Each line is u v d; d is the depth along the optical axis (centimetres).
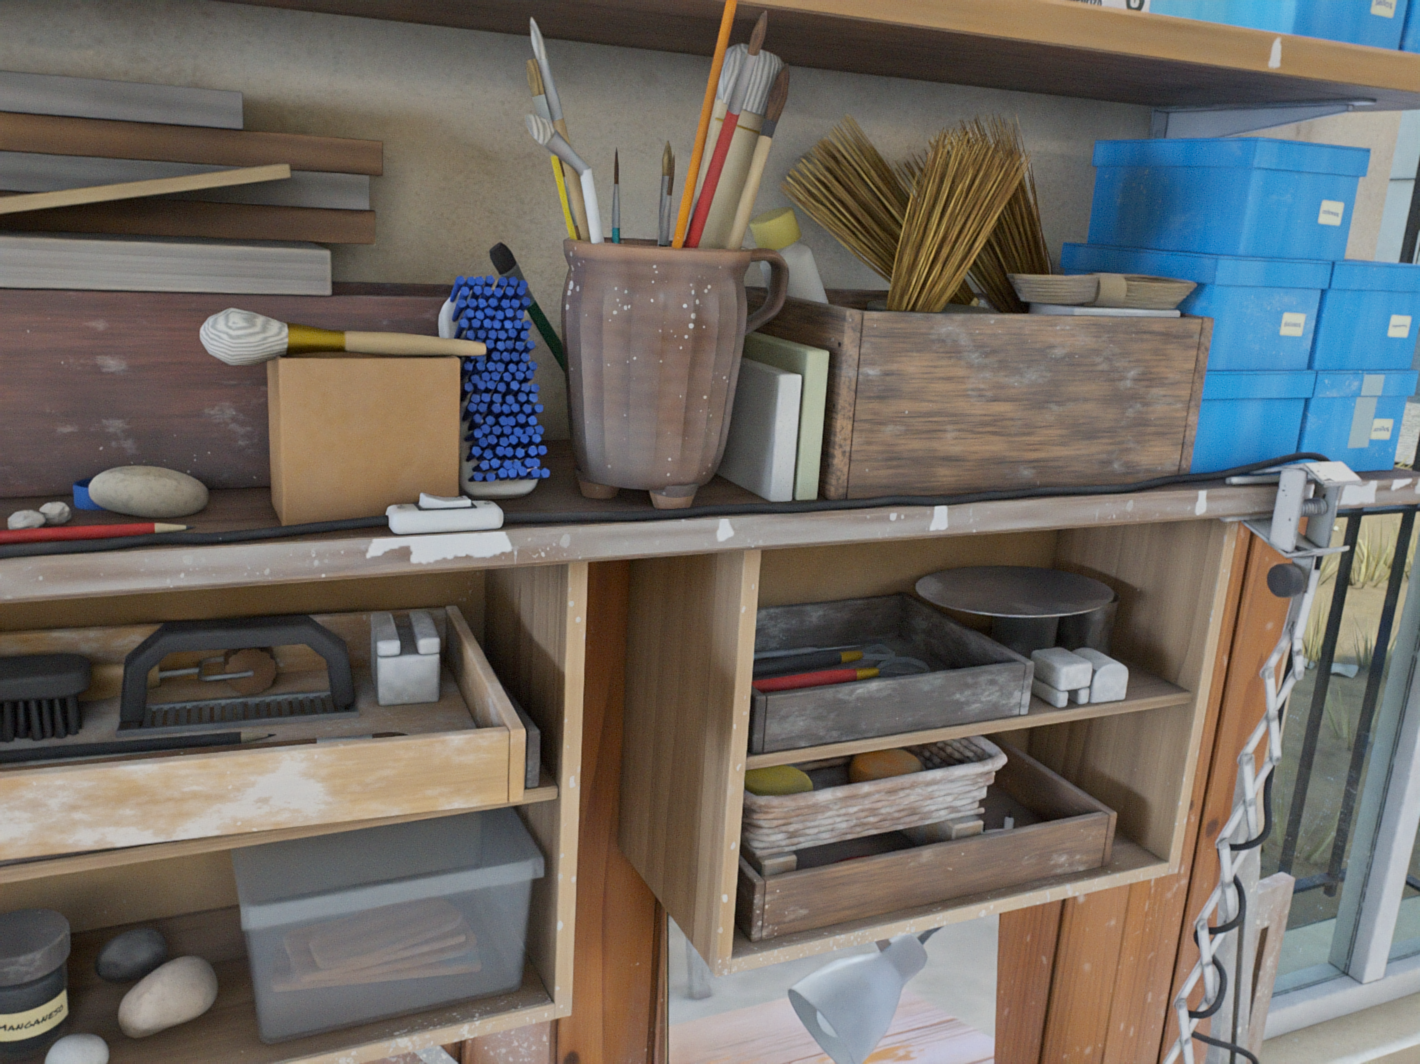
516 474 73.3
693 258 70.5
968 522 82.9
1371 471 102.8
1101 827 105.3
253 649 80.7
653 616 97.2
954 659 104.6
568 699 79.4
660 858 98.6
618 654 103.1
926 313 80.6
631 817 104.0
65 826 62.2
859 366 79.4
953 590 106.9
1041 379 85.7
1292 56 84.1
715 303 72.2
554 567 79.8
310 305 74.1
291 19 82.0
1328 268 94.9
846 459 80.7
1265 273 92.3
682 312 71.4
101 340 69.9
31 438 69.7
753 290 89.9
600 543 72.0
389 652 80.0
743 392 82.3
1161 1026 145.9
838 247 103.2
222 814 64.9
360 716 79.2
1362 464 102.4
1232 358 93.5
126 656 75.6
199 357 72.3
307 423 66.3
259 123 82.8
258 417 74.5
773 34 79.3
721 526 75.1
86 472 71.3
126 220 75.5
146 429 72.1
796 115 98.6
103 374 70.4
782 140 98.7
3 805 60.9
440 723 78.9
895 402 81.2
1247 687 136.8
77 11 77.0
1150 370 89.6
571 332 74.2
